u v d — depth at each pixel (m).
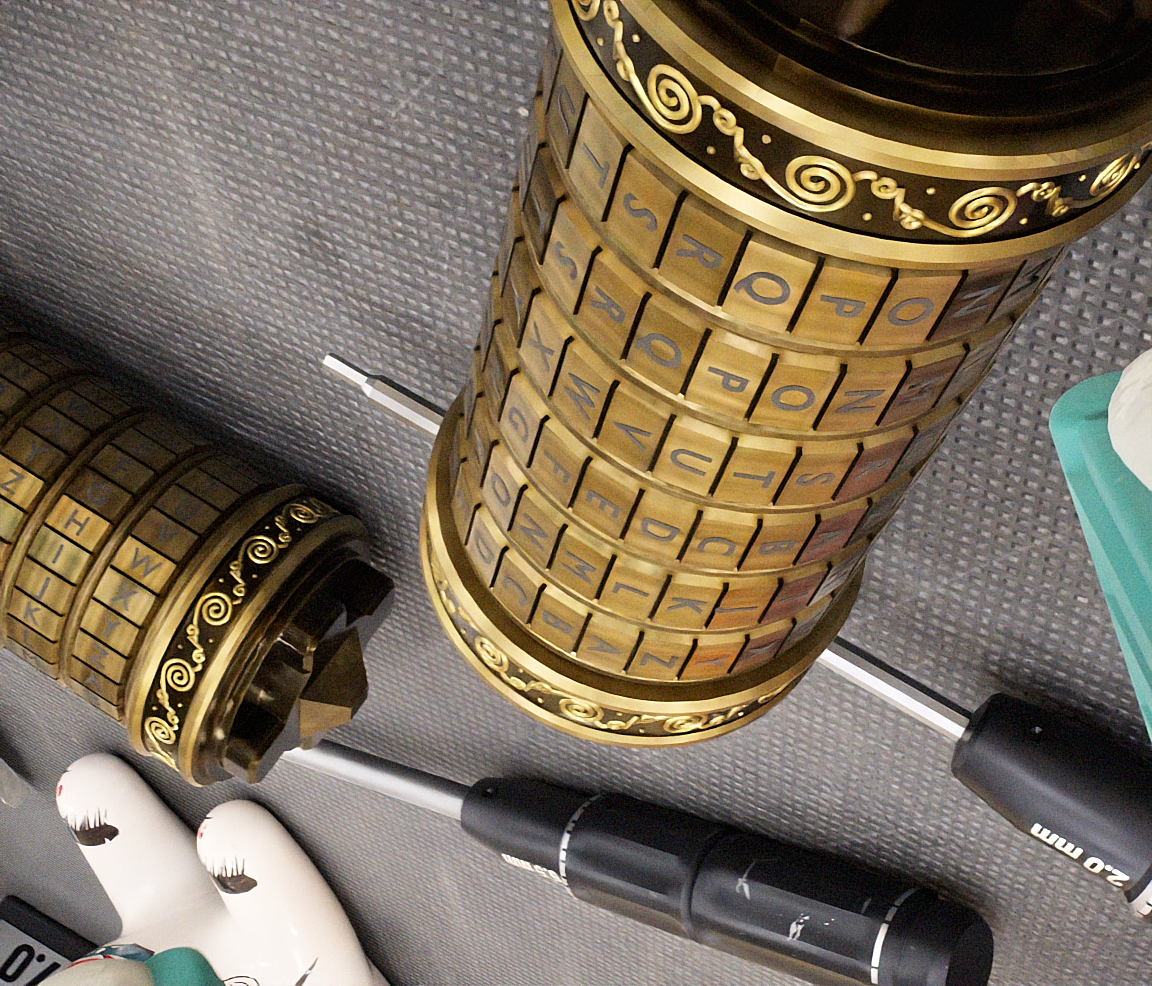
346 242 0.230
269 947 0.407
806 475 0.147
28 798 0.511
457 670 0.302
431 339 0.235
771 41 0.111
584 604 0.172
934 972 0.256
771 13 0.112
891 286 0.125
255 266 0.245
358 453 0.267
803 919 0.270
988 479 0.198
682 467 0.147
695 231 0.125
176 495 0.263
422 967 0.430
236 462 0.276
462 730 0.319
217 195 0.237
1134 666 0.068
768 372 0.135
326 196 0.225
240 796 0.409
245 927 0.406
